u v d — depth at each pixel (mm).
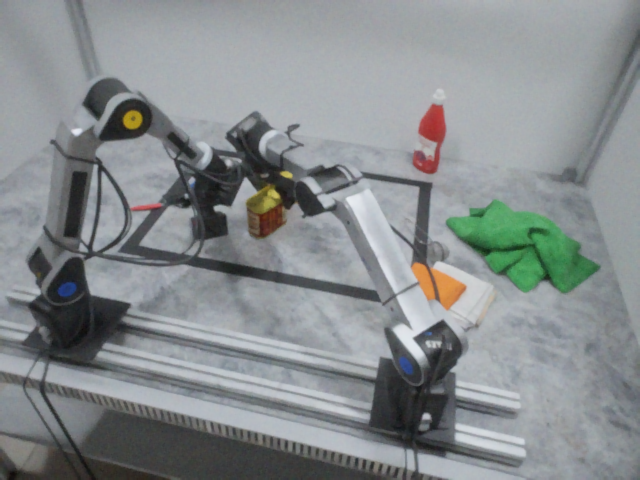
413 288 694
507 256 1029
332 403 776
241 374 802
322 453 765
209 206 1004
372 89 1317
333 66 1301
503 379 853
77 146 665
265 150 851
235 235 1107
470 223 1159
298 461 1232
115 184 717
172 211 1162
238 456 1235
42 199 1174
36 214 1132
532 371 868
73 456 1449
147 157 1332
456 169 1355
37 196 1182
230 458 1230
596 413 812
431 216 1191
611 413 814
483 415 800
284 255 1065
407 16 1181
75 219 722
